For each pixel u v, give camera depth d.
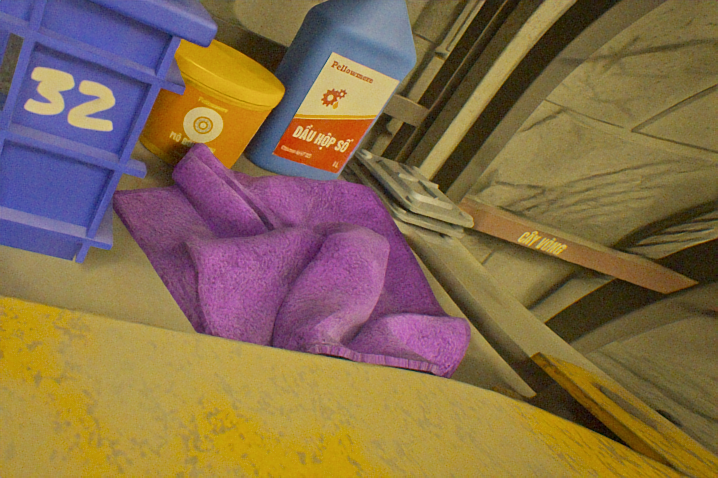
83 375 0.154
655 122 0.789
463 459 0.196
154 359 0.171
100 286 0.259
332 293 0.259
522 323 0.446
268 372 0.189
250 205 0.353
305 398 0.185
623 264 0.844
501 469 0.204
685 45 0.726
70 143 0.221
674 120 0.790
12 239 0.253
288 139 0.478
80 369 0.155
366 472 0.168
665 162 0.835
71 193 0.238
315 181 0.420
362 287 0.261
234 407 0.168
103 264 0.274
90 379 0.154
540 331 0.448
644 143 0.815
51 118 0.217
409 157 0.668
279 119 0.472
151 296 0.269
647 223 0.906
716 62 0.745
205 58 0.405
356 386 0.203
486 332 0.349
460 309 0.376
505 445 0.216
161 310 0.263
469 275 0.491
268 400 0.177
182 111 0.392
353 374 0.209
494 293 0.478
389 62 0.452
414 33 0.659
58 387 0.146
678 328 1.046
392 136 0.739
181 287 0.278
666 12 0.696
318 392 0.191
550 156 0.808
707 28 0.716
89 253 0.277
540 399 0.314
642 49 0.721
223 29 0.552
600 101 0.761
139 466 0.136
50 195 0.237
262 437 0.161
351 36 0.428
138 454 0.138
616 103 0.766
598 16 0.600
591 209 0.881
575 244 0.815
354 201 0.420
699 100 0.774
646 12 0.603
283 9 0.616
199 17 0.193
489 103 0.686
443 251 0.518
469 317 0.363
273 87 0.418
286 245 0.285
